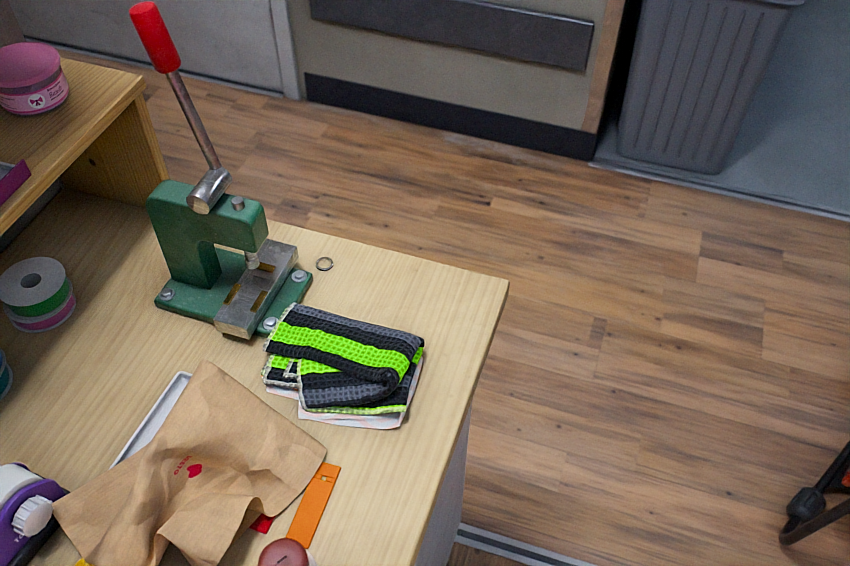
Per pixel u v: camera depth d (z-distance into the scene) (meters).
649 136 2.209
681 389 1.766
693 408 1.734
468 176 2.227
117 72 0.858
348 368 0.809
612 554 1.513
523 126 2.263
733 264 2.022
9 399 0.814
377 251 0.963
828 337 1.872
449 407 0.818
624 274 1.992
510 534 1.535
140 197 0.989
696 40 1.945
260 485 0.748
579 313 1.905
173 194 0.805
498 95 2.216
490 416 1.710
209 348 0.862
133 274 0.930
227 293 0.896
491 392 1.751
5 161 0.758
